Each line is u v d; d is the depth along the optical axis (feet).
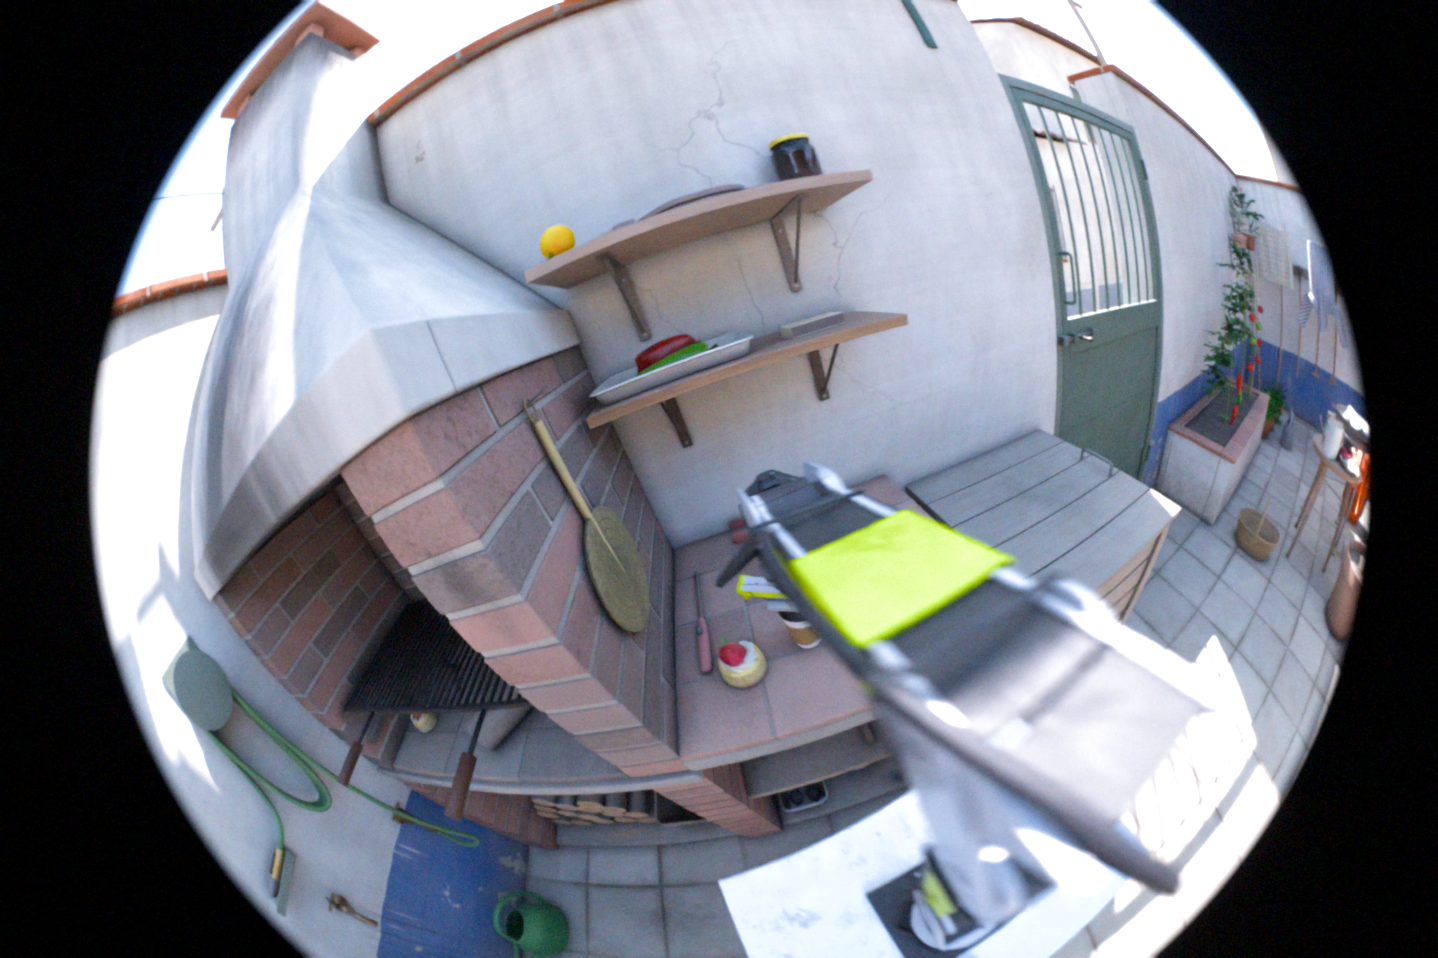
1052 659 0.230
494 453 1.089
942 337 2.650
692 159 1.906
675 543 3.171
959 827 0.189
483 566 0.928
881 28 1.368
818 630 0.360
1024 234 2.267
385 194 1.502
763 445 2.879
